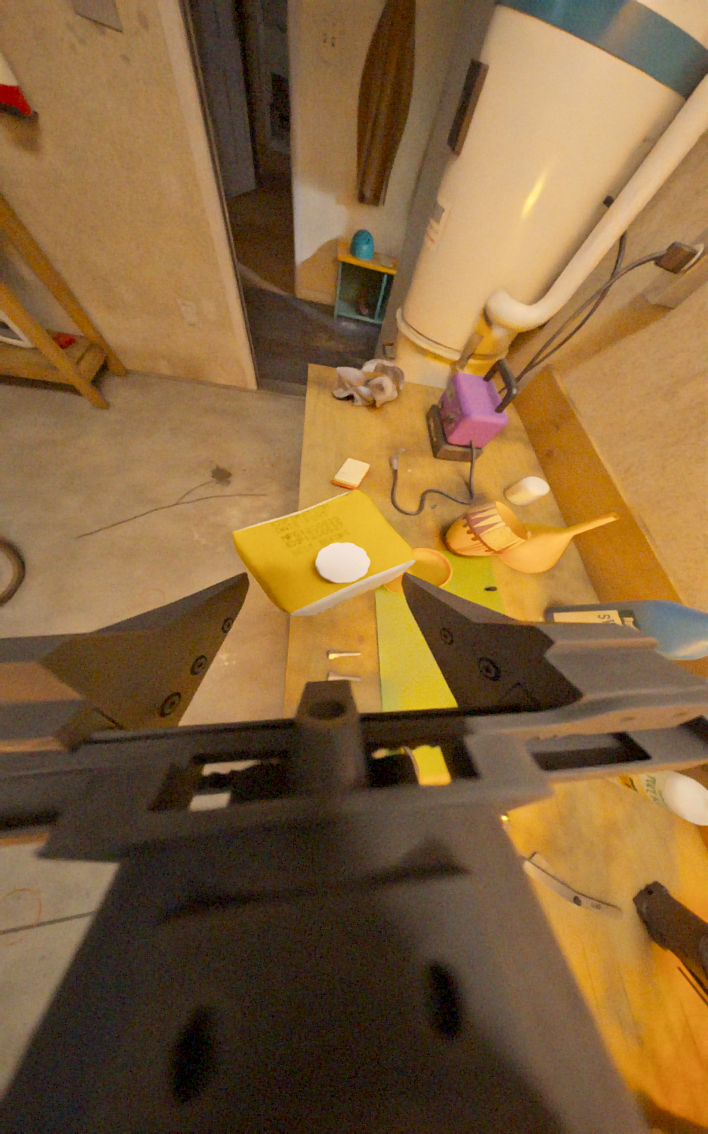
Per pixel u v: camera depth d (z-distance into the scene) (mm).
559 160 414
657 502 459
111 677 54
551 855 328
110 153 906
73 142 884
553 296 535
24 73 773
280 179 3719
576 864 330
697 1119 262
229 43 2445
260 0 3493
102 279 1232
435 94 1523
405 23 1314
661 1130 247
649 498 470
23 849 784
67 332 1448
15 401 1401
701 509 407
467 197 480
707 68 367
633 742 54
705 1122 262
